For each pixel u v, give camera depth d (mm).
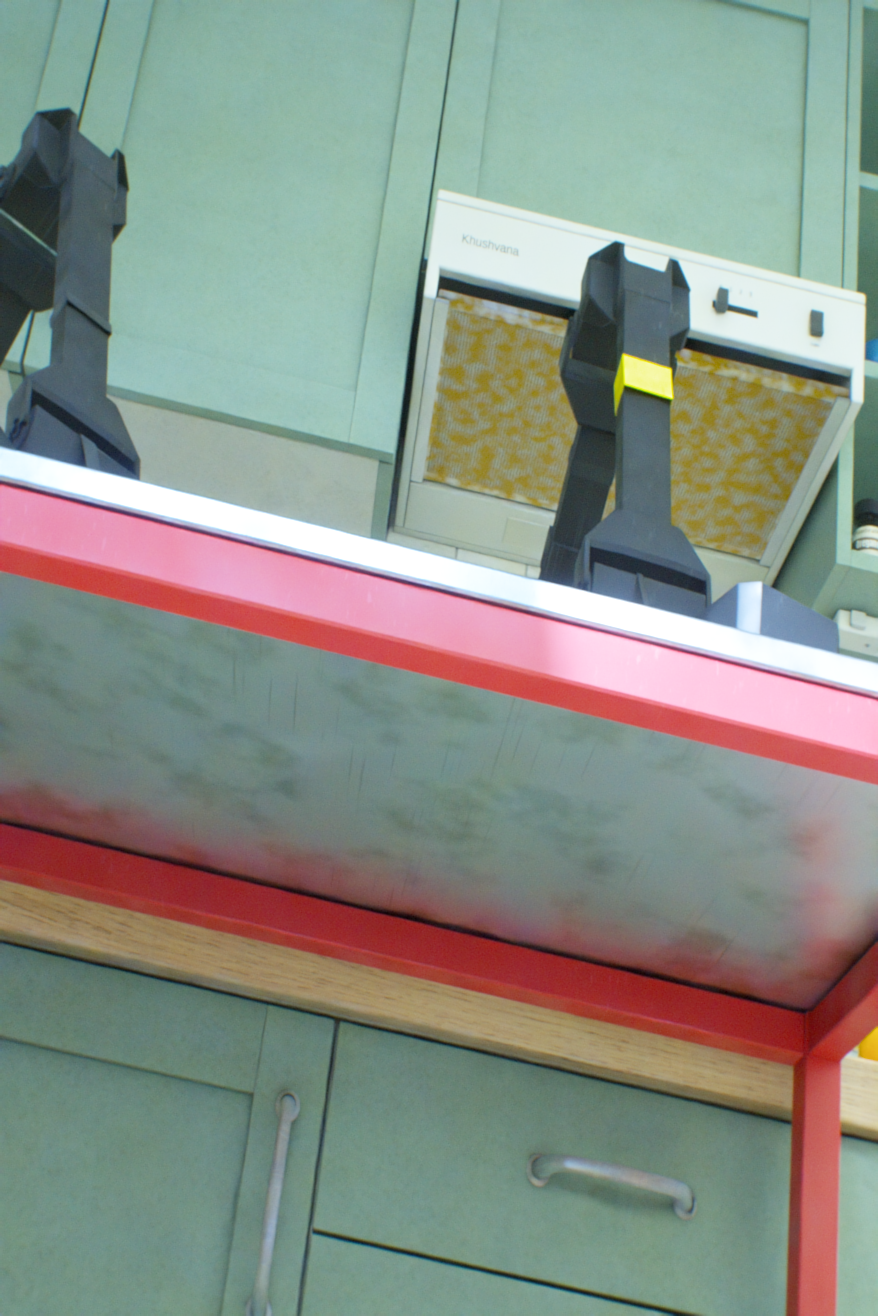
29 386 1142
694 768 1016
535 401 1918
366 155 2002
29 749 1165
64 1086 1315
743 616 976
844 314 1854
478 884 1220
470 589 899
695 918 1201
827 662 912
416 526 2162
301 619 885
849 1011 1208
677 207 2029
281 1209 1294
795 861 1096
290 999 1337
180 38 2032
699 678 900
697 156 2061
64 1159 1296
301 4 2073
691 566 1193
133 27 2019
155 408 1861
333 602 888
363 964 1303
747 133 2083
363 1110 1328
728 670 904
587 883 1184
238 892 1284
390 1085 1337
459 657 888
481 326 1829
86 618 996
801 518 2003
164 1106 1319
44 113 1348
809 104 2101
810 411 1848
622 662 898
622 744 1007
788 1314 1247
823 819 1040
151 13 2036
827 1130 1276
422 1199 1309
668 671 899
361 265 1946
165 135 1978
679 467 1971
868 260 2183
